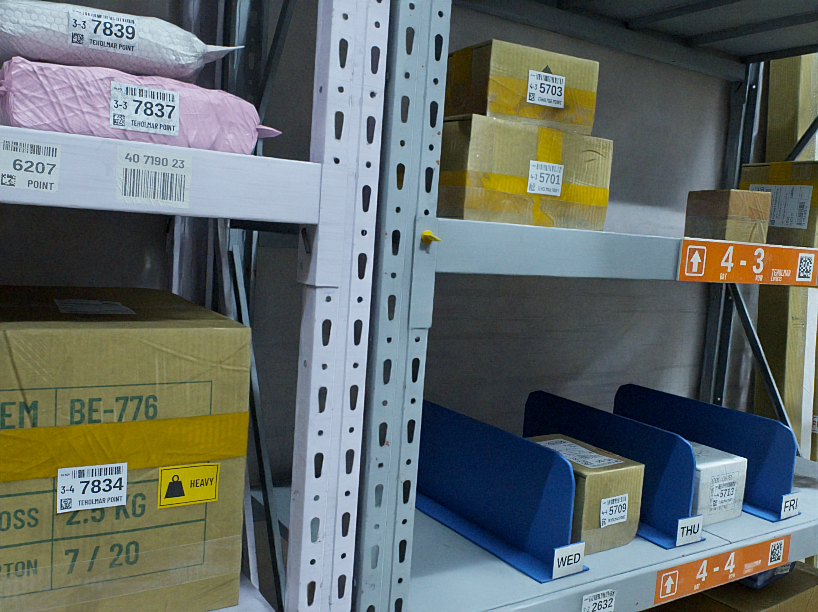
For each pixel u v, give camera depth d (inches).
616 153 64.43
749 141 71.55
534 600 35.69
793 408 72.41
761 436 50.65
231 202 25.20
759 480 50.76
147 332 27.06
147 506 27.67
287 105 47.95
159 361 27.33
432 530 43.23
